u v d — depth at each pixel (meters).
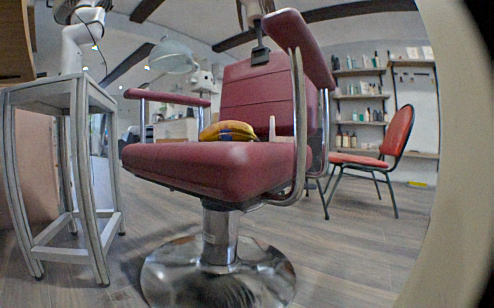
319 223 0.893
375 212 0.877
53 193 0.961
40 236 0.531
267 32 0.217
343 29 1.815
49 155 0.930
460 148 0.069
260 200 0.319
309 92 0.528
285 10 0.178
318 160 2.145
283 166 0.318
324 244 0.680
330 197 1.032
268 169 0.274
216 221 0.529
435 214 0.121
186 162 0.307
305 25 0.190
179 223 1.036
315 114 0.530
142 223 1.029
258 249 0.683
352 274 0.445
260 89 0.678
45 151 0.910
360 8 1.156
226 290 0.468
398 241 0.511
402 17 0.912
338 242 0.668
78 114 0.417
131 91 0.591
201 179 0.282
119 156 4.804
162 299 0.452
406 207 0.812
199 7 1.961
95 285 0.500
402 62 1.108
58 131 0.741
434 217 0.123
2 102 0.358
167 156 0.353
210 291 0.469
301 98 0.242
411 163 1.329
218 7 1.946
